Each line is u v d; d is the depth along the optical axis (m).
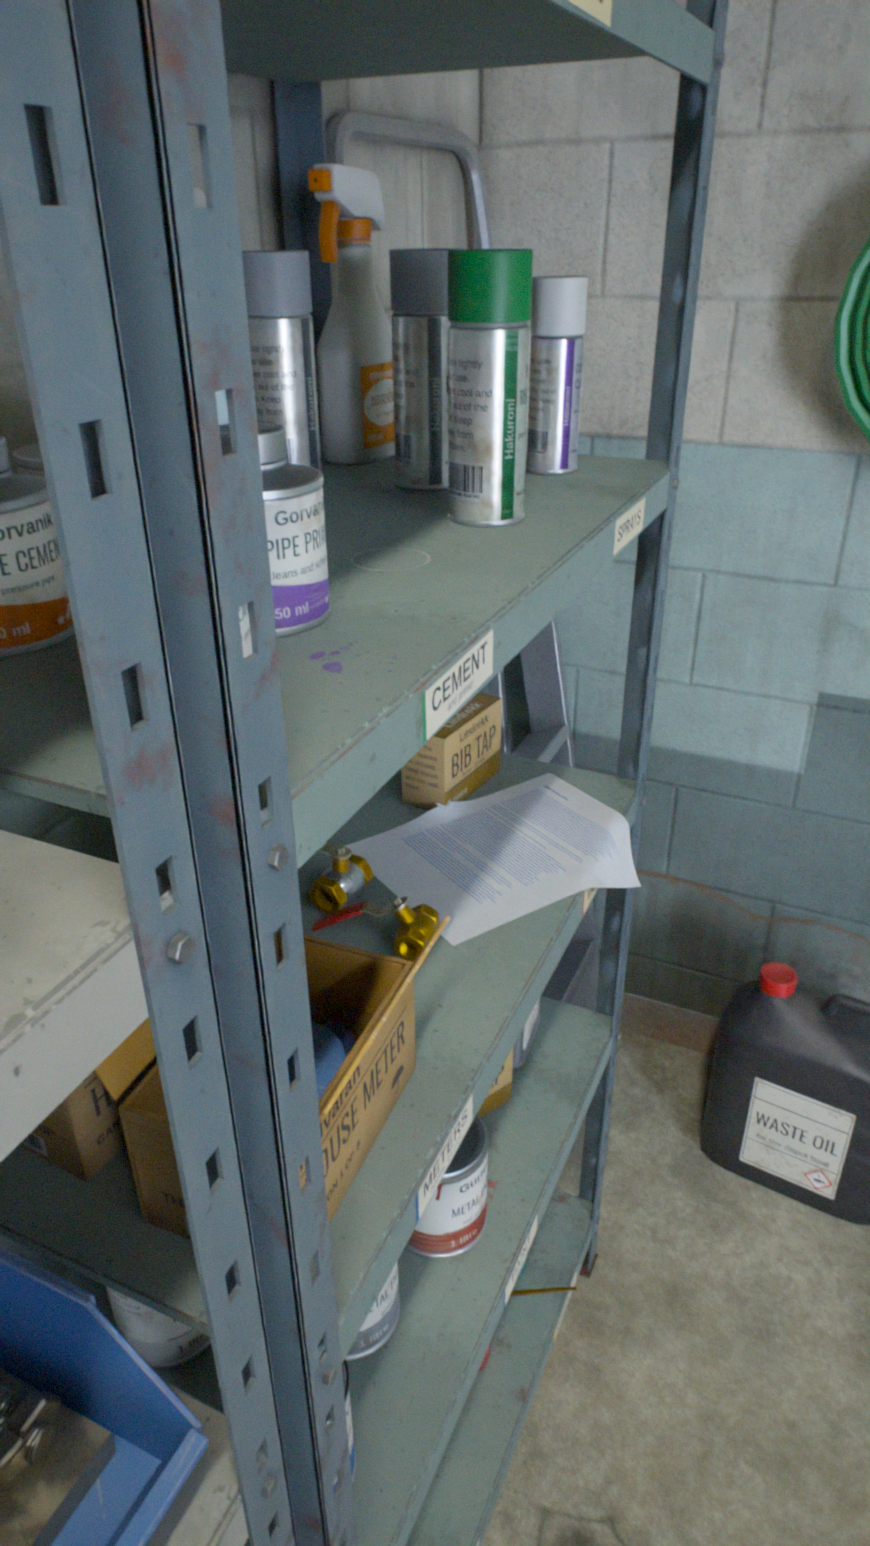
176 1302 0.636
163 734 0.347
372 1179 0.717
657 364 1.007
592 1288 1.606
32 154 0.275
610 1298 1.591
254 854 0.418
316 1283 0.572
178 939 0.375
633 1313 1.568
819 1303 1.579
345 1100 0.673
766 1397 1.454
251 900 0.423
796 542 1.544
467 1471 1.254
